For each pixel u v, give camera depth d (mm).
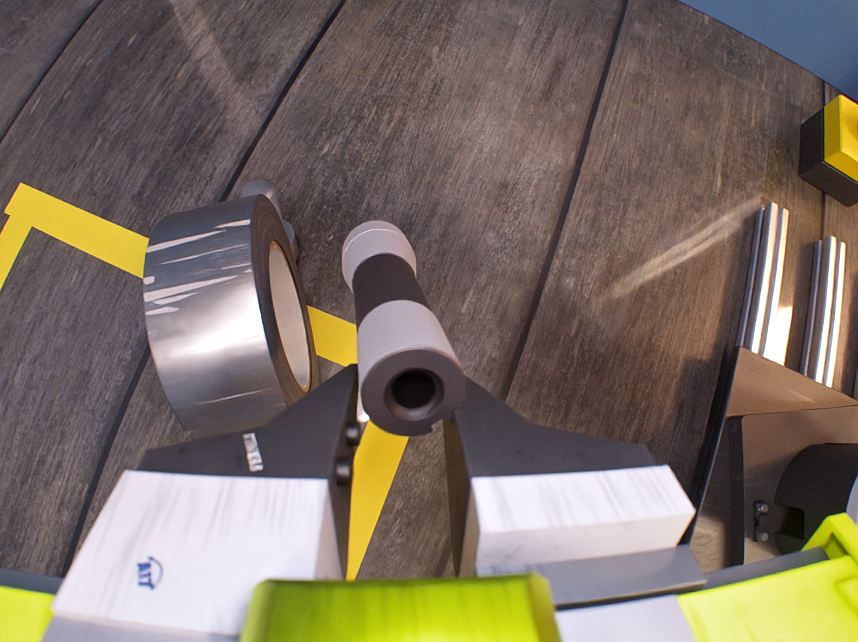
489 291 322
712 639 60
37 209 310
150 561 58
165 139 330
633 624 55
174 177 324
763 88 387
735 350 303
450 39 367
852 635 57
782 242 328
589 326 322
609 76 371
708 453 309
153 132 331
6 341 288
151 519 65
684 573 70
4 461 270
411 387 115
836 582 66
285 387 194
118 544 60
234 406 185
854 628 58
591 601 67
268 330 185
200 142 331
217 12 359
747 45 399
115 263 307
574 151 351
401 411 105
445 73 358
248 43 353
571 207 341
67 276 302
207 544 62
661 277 334
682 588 68
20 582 64
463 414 103
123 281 305
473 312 318
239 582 58
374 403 102
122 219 314
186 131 332
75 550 263
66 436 279
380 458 293
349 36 361
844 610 61
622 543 73
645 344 323
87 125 329
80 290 301
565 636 54
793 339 333
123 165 323
